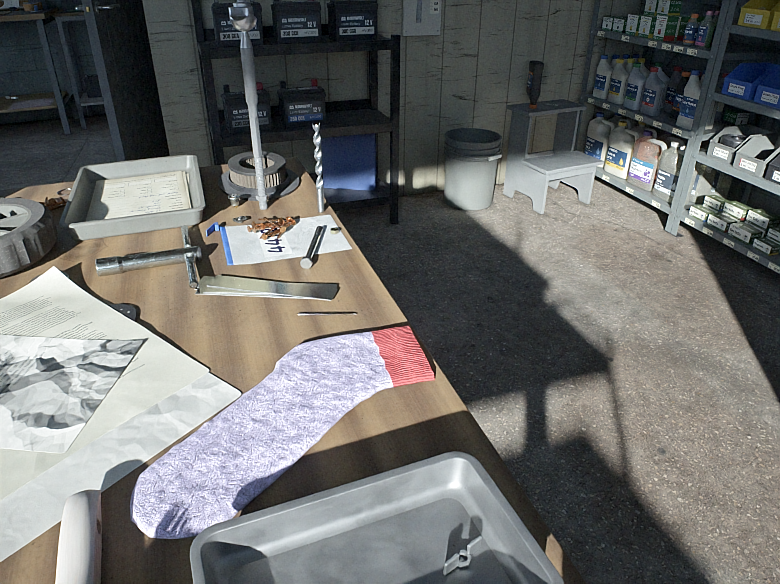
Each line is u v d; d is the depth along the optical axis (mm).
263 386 500
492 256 2596
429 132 3102
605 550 1311
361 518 386
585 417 1698
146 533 376
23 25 4375
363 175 2874
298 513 367
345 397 490
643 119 2870
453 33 2875
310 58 2706
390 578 350
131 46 2926
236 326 594
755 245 2418
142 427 463
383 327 594
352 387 501
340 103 2850
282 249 747
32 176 3514
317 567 356
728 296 2308
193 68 2556
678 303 2259
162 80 2537
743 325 2125
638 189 3025
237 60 2602
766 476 1496
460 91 3043
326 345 553
